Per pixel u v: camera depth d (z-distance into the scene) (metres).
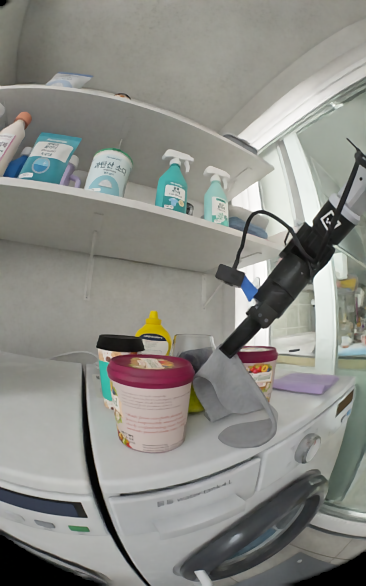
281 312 0.286
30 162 0.324
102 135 0.589
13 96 0.294
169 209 0.466
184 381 0.211
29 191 0.317
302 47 0.528
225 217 0.581
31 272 0.601
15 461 0.075
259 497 0.180
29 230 0.499
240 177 0.838
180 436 0.200
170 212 0.465
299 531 0.153
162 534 0.078
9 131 0.285
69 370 0.457
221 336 0.962
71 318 0.652
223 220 0.572
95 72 0.731
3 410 0.152
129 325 0.760
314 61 0.527
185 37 0.580
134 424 0.181
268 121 0.941
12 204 0.348
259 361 0.333
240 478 0.168
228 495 0.152
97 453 0.151
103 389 0.292
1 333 0.489
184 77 0.861
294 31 0.436
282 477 0.211
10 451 0.085
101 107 0.468
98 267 0.744
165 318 0.842
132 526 0.086
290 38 0.493
